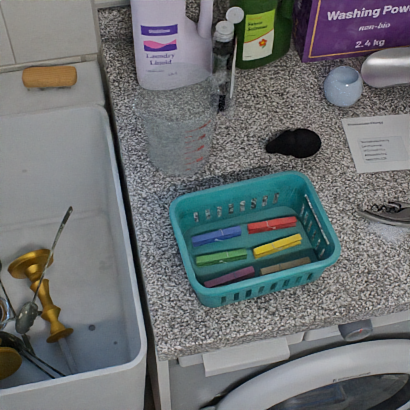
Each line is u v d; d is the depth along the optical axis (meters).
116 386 0.987
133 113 1.171
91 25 1.259
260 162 1.113
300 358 1.151
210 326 0.936
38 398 0.954
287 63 1.255
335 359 1.138
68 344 1.276
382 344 1.162
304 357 1.150
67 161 1.324
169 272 0.985
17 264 1.293
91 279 1.360
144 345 0.958
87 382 0.945
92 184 1.390
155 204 1.057
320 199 1.070
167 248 1.010
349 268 0.996
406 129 1.163
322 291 0.973
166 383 1.079
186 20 1.151
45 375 1.239
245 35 1.173
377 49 1.266
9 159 1.286
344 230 1.036
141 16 1.073
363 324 1.049
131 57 1.255
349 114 1.182
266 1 1.124
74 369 1.225
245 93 1.206
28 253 1.294
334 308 0.957
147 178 1.087
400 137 1.152
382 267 0.999
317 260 0.999
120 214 1.092
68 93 1.250
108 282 1.356
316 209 0.976
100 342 1.280
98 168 1.353
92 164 1.346
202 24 1.136
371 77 1.235
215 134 1.147
